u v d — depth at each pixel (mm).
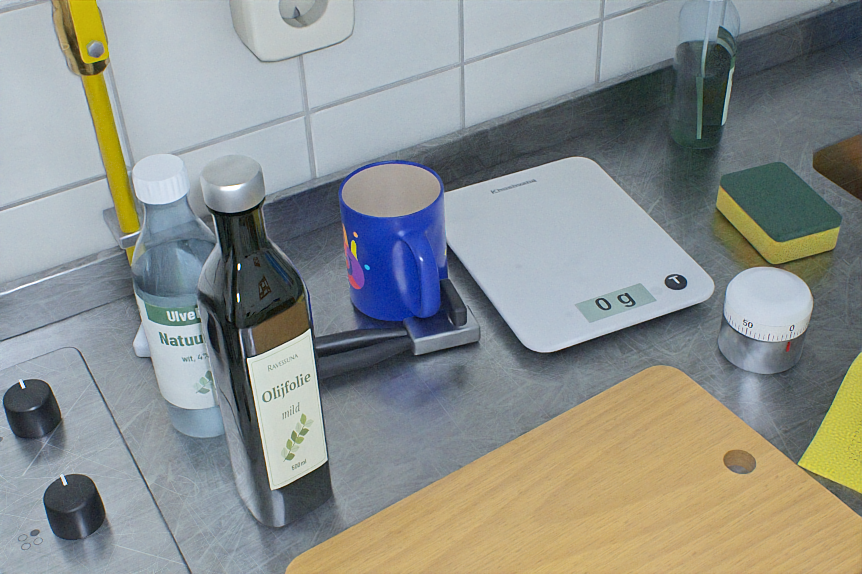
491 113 1072
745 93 1180
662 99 1160
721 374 874
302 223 1015
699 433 808
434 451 824
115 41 847
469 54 1020
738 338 860
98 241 935
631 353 894
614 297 917
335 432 841
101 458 821
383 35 963
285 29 862
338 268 985
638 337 908
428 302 875
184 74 890
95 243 934
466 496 771
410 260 890
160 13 853
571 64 1088
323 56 945
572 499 767
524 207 1013
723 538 739
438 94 1027
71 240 922
